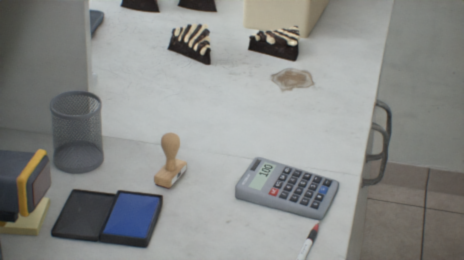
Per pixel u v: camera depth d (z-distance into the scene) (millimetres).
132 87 1782
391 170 2938
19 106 1616
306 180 1509
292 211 1454
